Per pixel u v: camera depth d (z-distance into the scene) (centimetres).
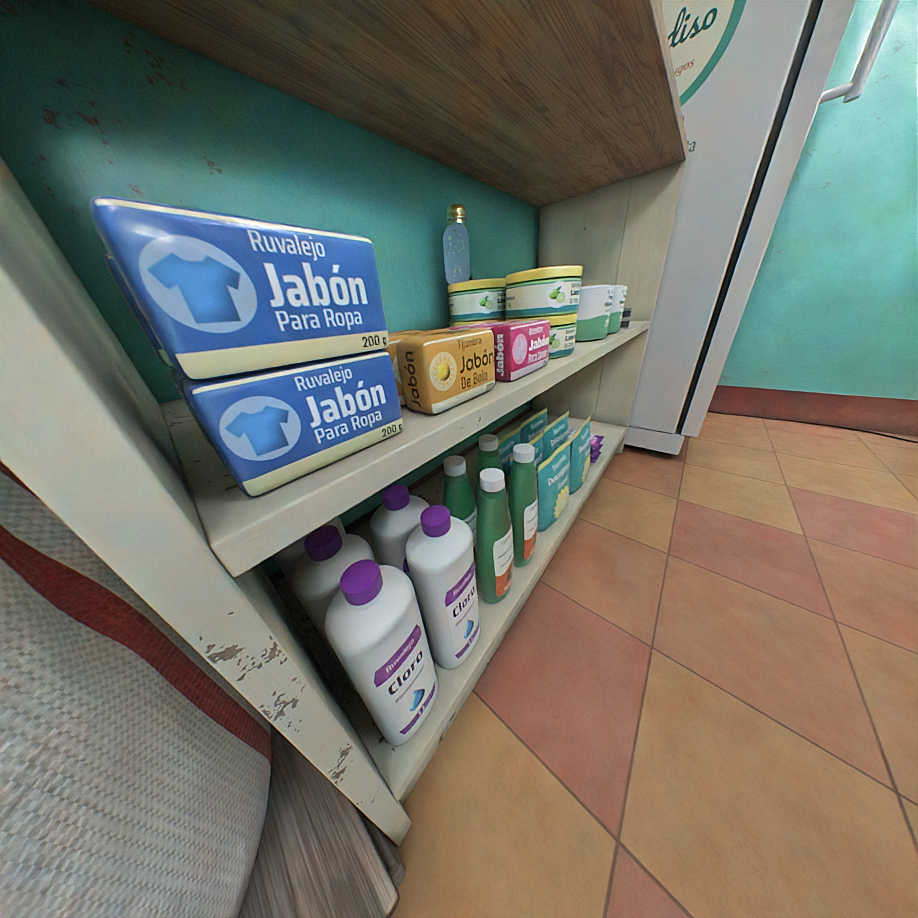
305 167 40.8
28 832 11.9
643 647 47.1
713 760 35.2
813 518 69.3
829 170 90.2
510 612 43.3
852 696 39.5
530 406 123.4
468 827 32.2
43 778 12.6
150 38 28.4
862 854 28.7
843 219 92.0
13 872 11.4
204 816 19.6
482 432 97.0
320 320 13.1
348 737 20.0
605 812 32.3
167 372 35.1
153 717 17.9
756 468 90.1
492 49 33.5
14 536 14.5
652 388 93.1
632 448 108.6
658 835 30.7
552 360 38.7
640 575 59.2
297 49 31.3
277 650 13.9
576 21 31.1
